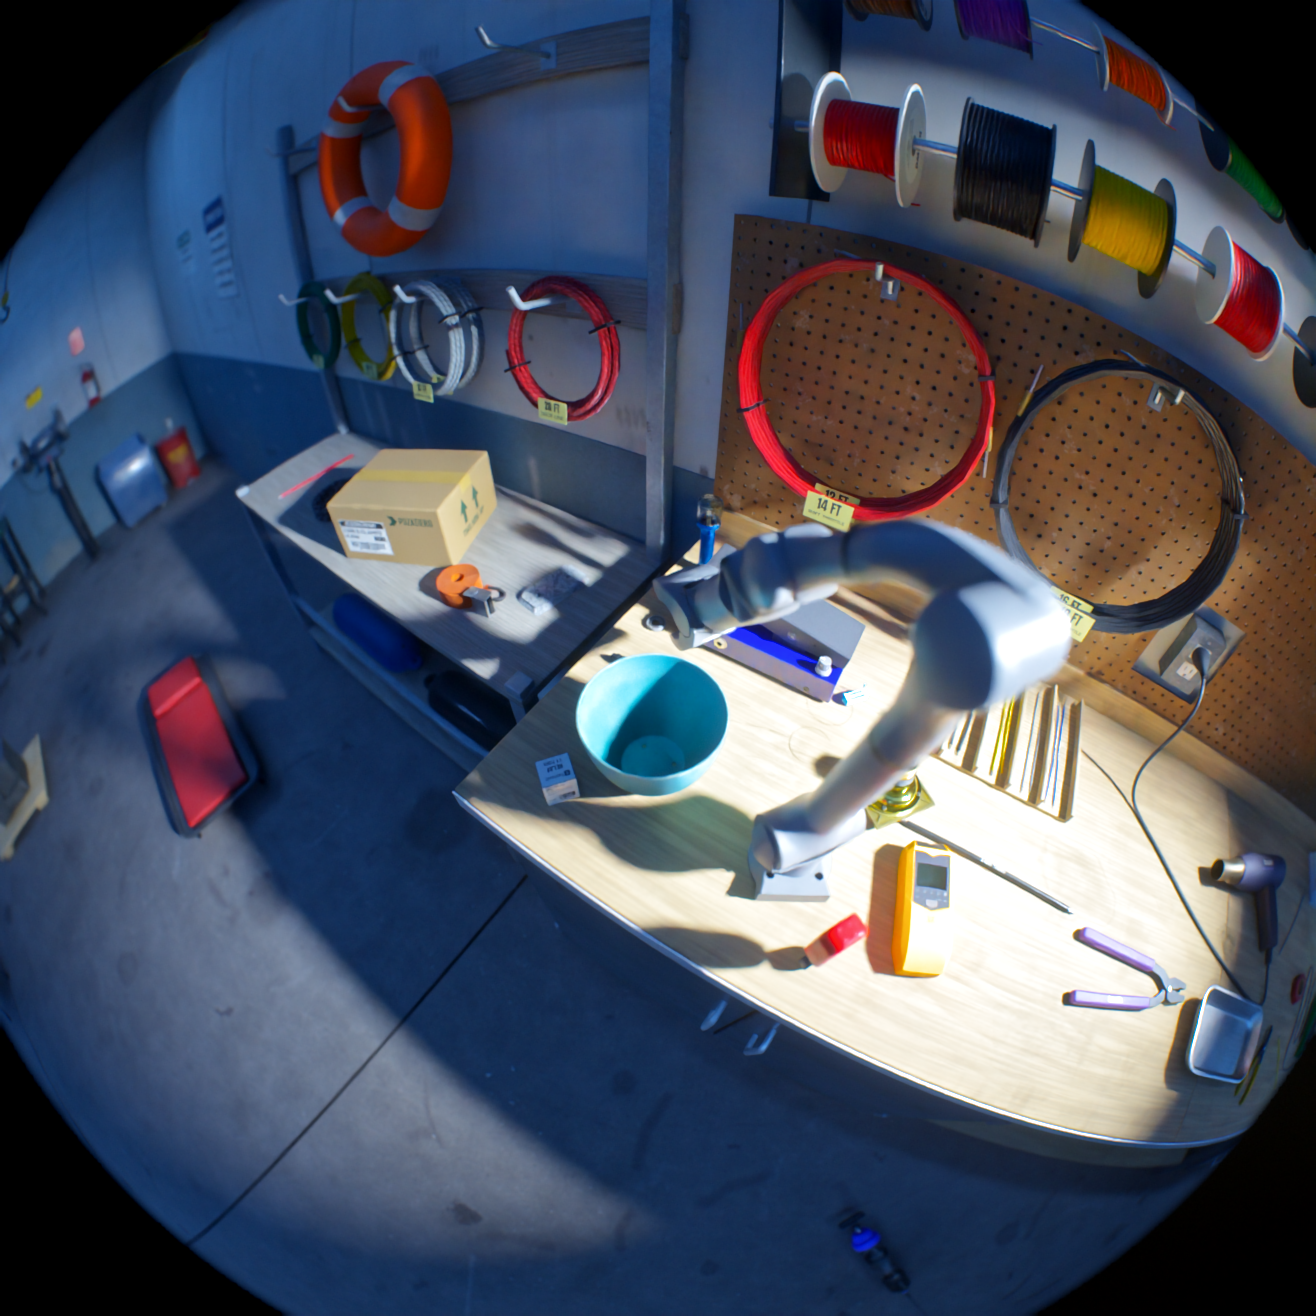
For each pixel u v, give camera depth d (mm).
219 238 1469
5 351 1195
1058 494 659
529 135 714
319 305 1338
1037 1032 454
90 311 1895
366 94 616
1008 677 235
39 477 2082
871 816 661
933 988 514
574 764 725
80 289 1683
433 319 1164
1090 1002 453
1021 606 243
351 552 1195
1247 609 501
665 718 747
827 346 722
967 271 534
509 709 1523
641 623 906
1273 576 443
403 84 585
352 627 1762
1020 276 509
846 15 355
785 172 489
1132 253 315
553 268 902
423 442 1521
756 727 770
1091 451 574
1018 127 293
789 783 709
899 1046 472
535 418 1199
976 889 594
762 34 432
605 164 703
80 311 1801
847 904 594
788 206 622
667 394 920
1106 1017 442
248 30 520
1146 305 415
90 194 1131
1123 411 511
